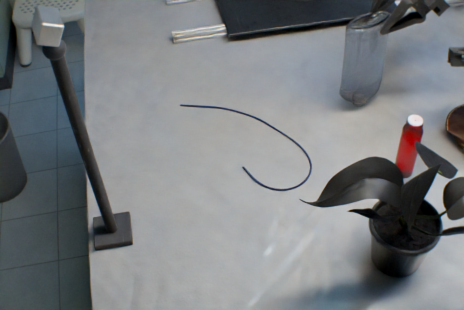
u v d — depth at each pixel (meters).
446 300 0.851
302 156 1.051
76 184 2.108
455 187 0.748
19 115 2.362
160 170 1.044
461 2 1.331
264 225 0.957
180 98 1.164
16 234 1.973
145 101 1.163
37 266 1.886
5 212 2.037
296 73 1.198
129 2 1.396
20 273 1.870
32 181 2.126
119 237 0.939
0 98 2.437
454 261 0.894
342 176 0.744
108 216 0.914
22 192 2.094
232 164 1.046
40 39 0.647
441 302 0.849
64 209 2.036
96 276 0.907
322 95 1.152
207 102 1.153
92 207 0.997
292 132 1.090
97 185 0.858
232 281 0.892
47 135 2.278
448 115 1.062
